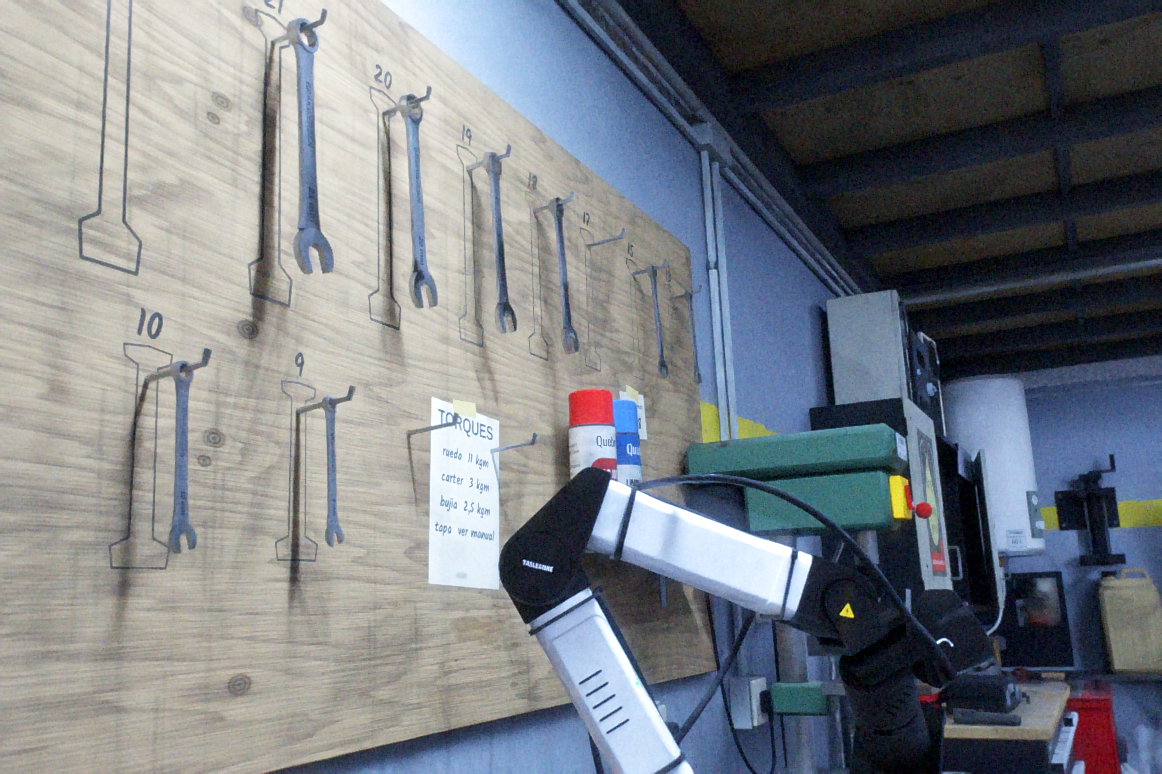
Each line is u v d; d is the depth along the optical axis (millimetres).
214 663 869
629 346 1762
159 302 865
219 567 887
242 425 931
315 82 1088
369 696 1041
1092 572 5296
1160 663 4883
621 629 1592
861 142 2853
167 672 826
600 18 1892
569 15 1766
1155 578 5175
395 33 1236
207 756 852
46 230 779
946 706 2862
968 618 875
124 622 796
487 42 1489
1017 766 2554
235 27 990
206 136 938
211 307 916
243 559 912
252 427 942
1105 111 2654
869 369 3096
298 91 997
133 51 876
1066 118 2691
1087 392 5436
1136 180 3161
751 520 1812
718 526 881
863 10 2211
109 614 786
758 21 2233
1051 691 3397
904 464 1806
